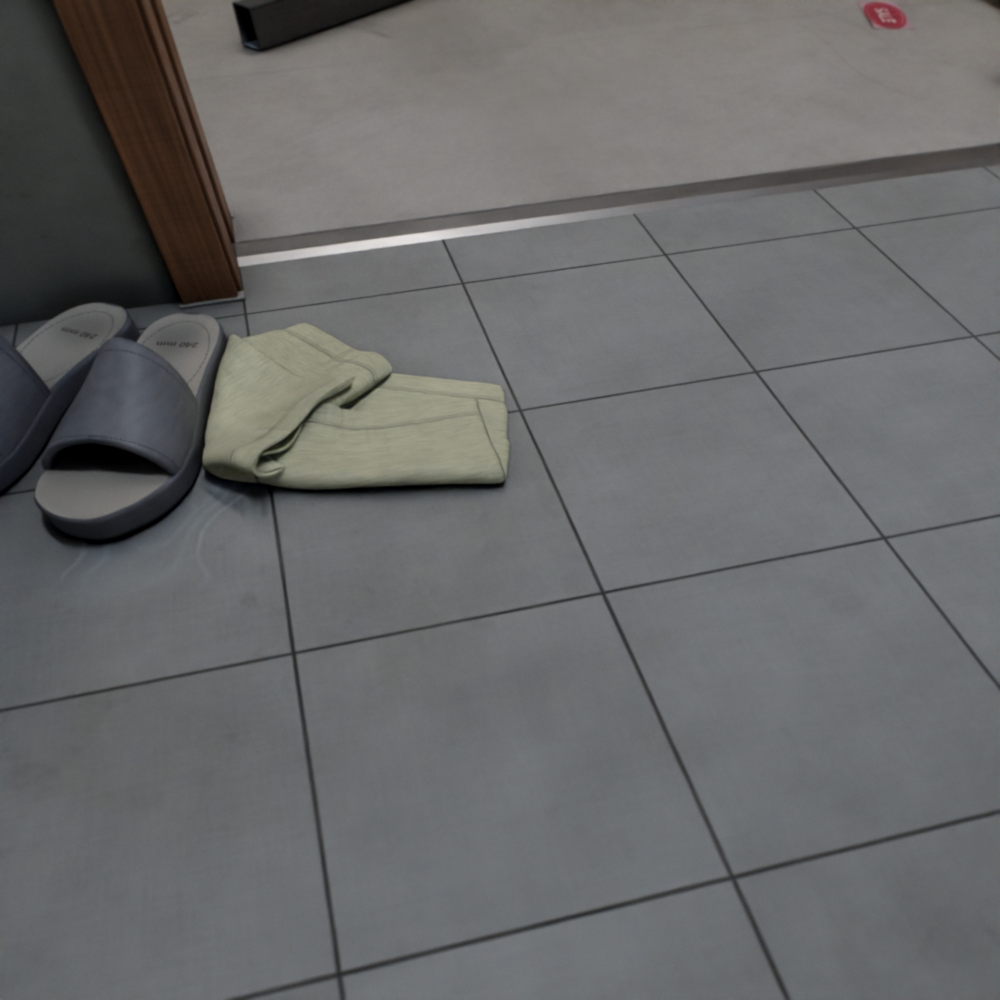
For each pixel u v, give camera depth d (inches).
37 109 23.14
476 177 35.21
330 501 23.10
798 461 23.80
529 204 33.57
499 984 15.16
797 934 15.62
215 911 16.08
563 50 44.25
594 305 28.99
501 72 42.47
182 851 16.84
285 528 22.48
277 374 26.08
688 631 20.09
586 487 23.28
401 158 36.47
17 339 28.28
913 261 30.44
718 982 15.12
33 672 19.66
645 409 25.38
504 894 16.19
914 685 19.02
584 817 17.15
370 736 18.43
